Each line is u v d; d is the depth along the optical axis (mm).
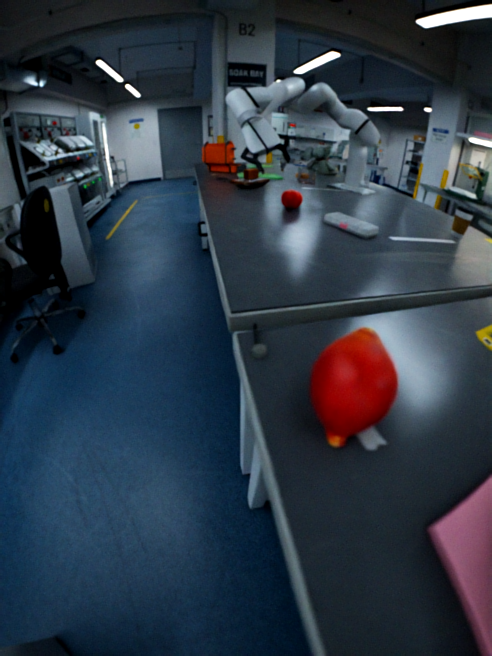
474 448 160
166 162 6302
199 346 1442
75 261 1812
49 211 1109
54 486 755
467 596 62
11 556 466
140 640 359
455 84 1650
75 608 397
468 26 946
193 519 741
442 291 378
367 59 2864
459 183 2345
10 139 1739
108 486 803
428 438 177
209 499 805
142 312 1684
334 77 3952
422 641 52
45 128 2258
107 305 1748
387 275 405
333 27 1344
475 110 1776
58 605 384
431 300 382
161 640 373
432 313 321
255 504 697
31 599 362
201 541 678
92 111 4248
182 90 5016
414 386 223
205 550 652
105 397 1141
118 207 4172
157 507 765
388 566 103
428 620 63
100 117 3669
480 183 1765
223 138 1904
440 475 149
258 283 371
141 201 4418
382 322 304
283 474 166
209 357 1378
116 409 1093
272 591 537
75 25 968
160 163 6280
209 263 2246
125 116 5174
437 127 2222
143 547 637
